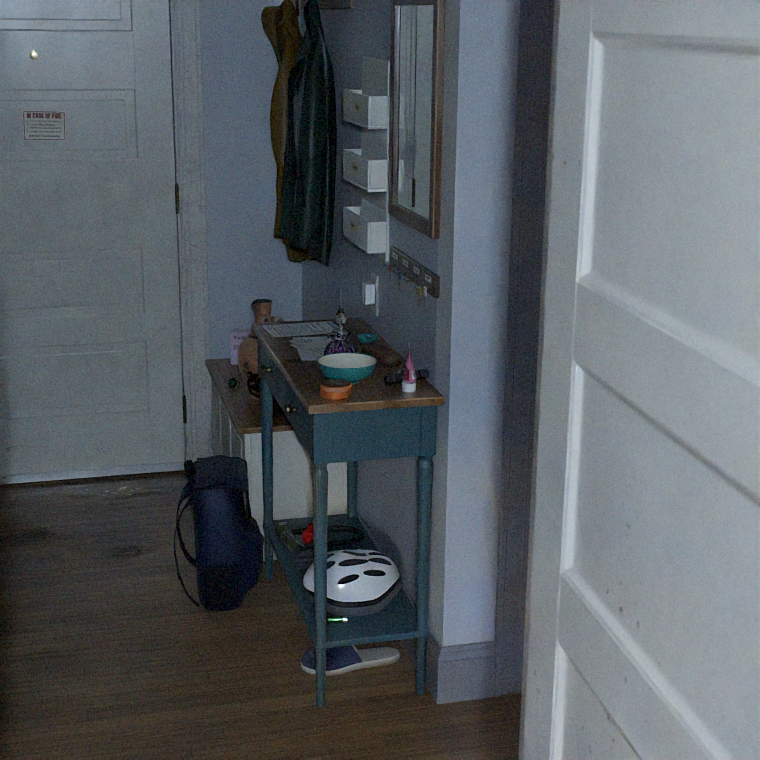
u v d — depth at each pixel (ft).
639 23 4.124
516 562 10.105
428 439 9.759
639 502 4.401
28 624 11.547
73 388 14.784
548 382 5.188
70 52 13.725
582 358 4.789
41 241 14.207
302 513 12.908
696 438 3.853
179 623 11.598
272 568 12.514
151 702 10.265
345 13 12.098
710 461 3.775
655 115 4.118
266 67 14.300
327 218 13.052
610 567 4.701
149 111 14.111
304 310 15.061
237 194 14.619
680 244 3.979
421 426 9.713
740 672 3.716
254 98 14.362
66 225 14.228
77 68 13.790
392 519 11.543
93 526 13.764
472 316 9.459
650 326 4.152
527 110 9.070
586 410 4.871
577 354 4.841
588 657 4.880
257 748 9.639
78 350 14.694
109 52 13.829
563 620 5.149
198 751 9.591
